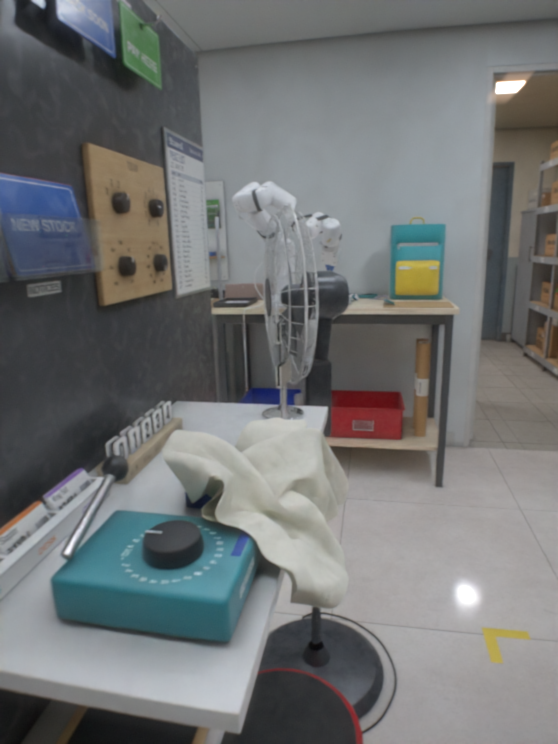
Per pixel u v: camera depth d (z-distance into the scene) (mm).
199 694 327
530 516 2133
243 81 2609
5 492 510
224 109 2664
